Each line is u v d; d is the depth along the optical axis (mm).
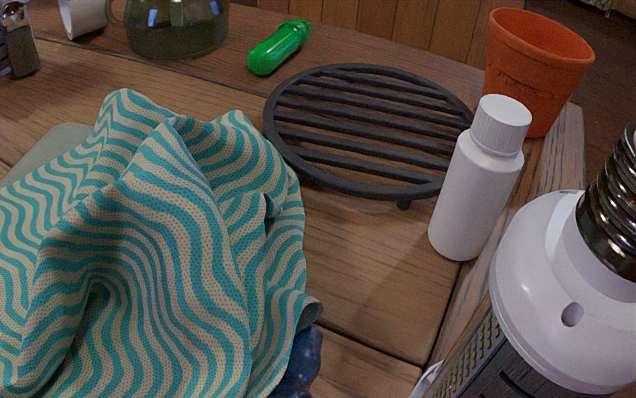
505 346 124
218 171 282
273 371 205
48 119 371
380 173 326
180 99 399
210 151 275
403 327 259
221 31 500
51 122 368
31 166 323
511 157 240
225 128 277
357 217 316
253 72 426
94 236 211
